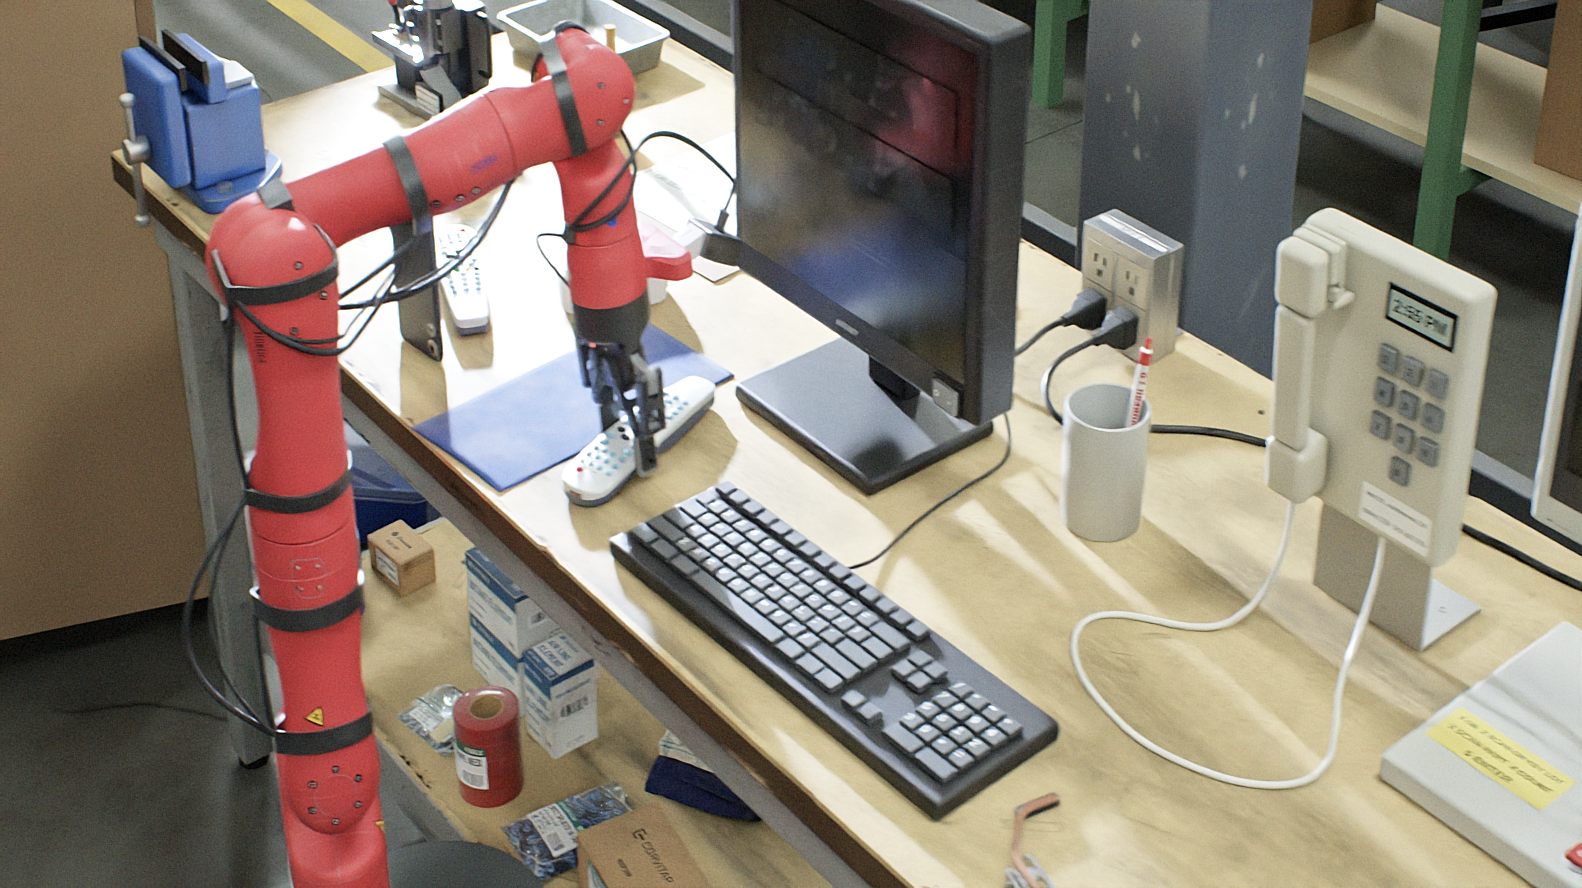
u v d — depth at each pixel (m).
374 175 1.833
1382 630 1.870
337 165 1.835
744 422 2.139
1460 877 1.620
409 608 2.874
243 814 2.898
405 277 2.225
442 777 2.598
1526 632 1.869
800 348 2.260
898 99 1.935
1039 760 1.726
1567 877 1.587
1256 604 1.863
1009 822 1.666
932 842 1.647
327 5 5.280
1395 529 1.782
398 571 2.881
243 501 1.835
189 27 5.157
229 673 2.909
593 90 1.865
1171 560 1.953
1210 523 2.002
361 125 2.707
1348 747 1.742
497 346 2.258
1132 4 2.582
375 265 2.403
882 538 1.977
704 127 2.711
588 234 1.938
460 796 2.570
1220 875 1.620
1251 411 2.164
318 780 1.944
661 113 2.744
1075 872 1.621
